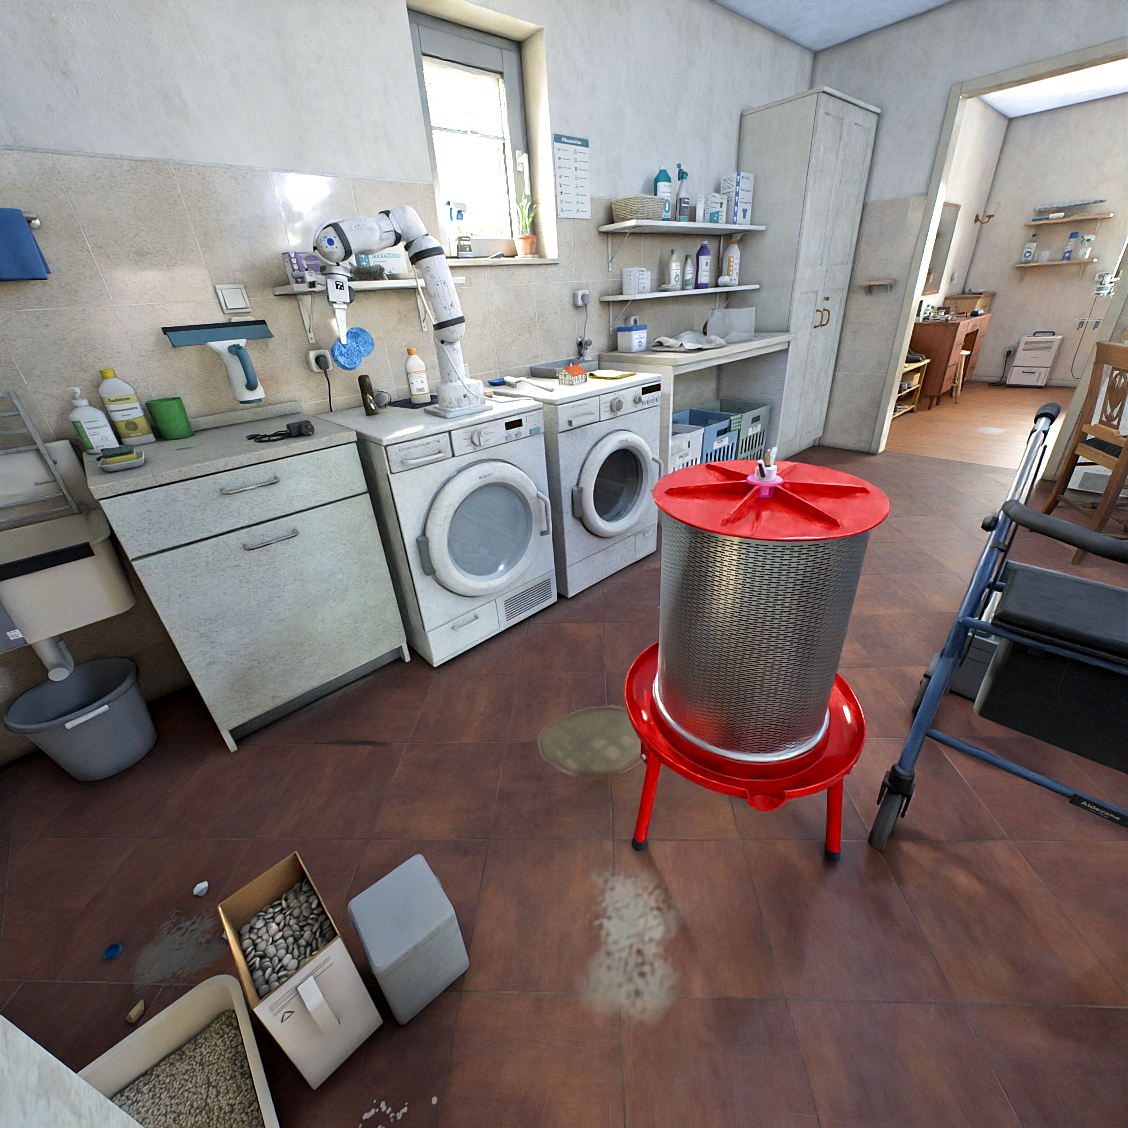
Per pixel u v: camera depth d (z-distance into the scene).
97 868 1.230
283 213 1.595
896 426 4.271
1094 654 0.842
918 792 1.270
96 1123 0.154
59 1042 0.934
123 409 1.418
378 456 1.476
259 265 1.594
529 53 2.051
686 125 2.602
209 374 1.594
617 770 1.385
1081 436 2.199
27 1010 0.981
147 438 1.472
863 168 3.076
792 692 0.887
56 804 1.404
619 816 1.264
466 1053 0.884
